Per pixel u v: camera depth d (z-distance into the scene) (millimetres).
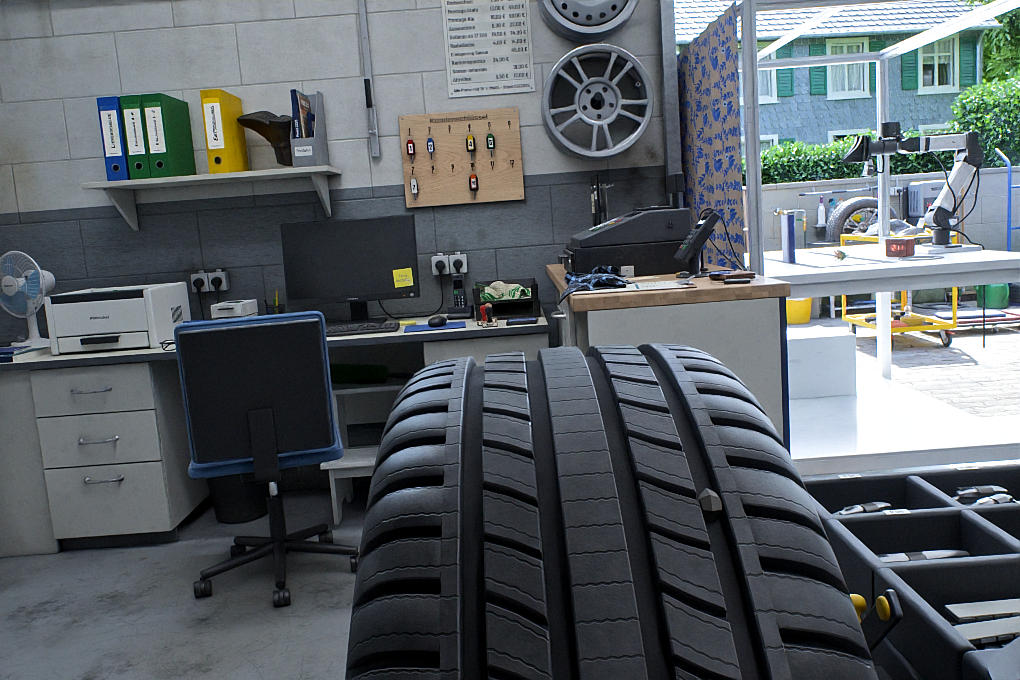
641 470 379
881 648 598
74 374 3175
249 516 3489
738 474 376
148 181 3383
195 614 2666
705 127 3296
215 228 3698
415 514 370
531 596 333
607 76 3449
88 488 3235
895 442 3111
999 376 5097
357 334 3244
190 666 2344
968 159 3352
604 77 3450
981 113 14073
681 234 2711
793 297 2926
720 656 314
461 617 333
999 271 2922
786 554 343
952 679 498
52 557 3248
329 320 3755
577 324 2637
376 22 3585
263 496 3526
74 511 3247
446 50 3599
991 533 649
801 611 326
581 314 2633
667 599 329
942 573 598
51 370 3173
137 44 3592
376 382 3548
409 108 3634
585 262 2709
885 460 3008
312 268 3495
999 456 3010
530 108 3637
